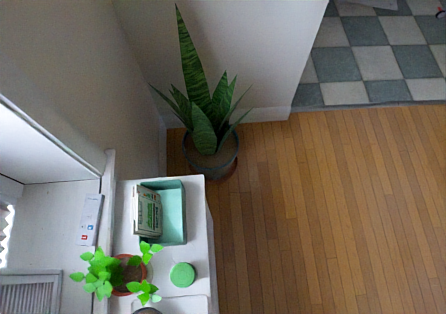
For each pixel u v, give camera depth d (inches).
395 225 56.80
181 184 26.39
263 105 59.96
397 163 62.19
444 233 56.14
